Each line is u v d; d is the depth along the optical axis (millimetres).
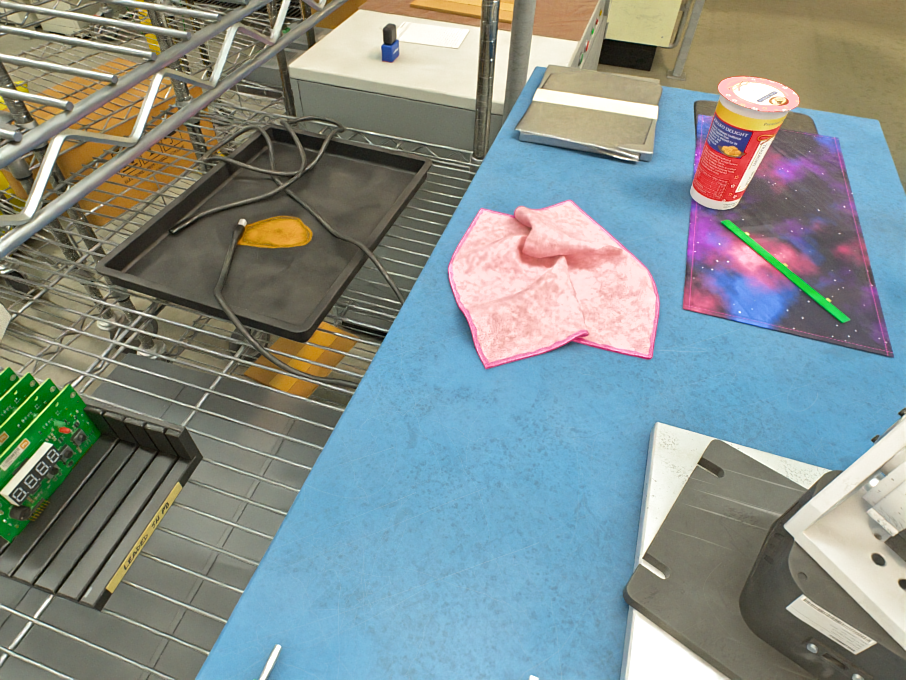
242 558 499
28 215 211
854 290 508
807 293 502
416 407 415
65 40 253
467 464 385
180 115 270
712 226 567
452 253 533
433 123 1070
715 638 294
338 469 380
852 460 393
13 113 934
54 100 214
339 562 339
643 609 305
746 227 567
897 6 3593
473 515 360
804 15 3447
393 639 312
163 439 530
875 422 415
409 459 386
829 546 260
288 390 1145
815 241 555
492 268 509
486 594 329
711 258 534
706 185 575
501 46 1163
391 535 351
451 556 343
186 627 667
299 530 351
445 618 319
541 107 705
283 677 298
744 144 528
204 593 693
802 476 368
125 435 550
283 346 1223
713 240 552
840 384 438
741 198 601
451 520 358
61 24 2927
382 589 329
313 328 670
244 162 908
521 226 559
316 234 798
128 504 515
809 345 464
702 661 295
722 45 3106
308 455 823
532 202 590
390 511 361
